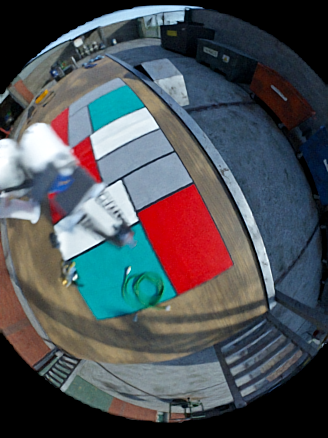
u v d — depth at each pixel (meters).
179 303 0.409
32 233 0.449
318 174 0.697
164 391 0.639
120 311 0.406
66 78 0.691
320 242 0.872
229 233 0.432
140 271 0.424
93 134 0.491
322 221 0.902
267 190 0.969
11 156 0.060
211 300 0.406
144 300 0.406
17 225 0.458
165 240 0.434
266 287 0.389
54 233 0.446
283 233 0.922
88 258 0.430
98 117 0.505
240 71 0.881
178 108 0.482
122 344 0.383
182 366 0.774
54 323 0.384
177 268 0.423
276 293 0.393
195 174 0.456
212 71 1.206
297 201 0.949
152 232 0.438
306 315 0.143
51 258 0.433
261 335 0.273
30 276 0.420
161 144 0.472
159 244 0.433
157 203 0.447
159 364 0.787
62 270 0.427
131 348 0.380
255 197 0.965
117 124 0.492
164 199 0.448
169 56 1.314
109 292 0.416
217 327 0.388
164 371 0.762
